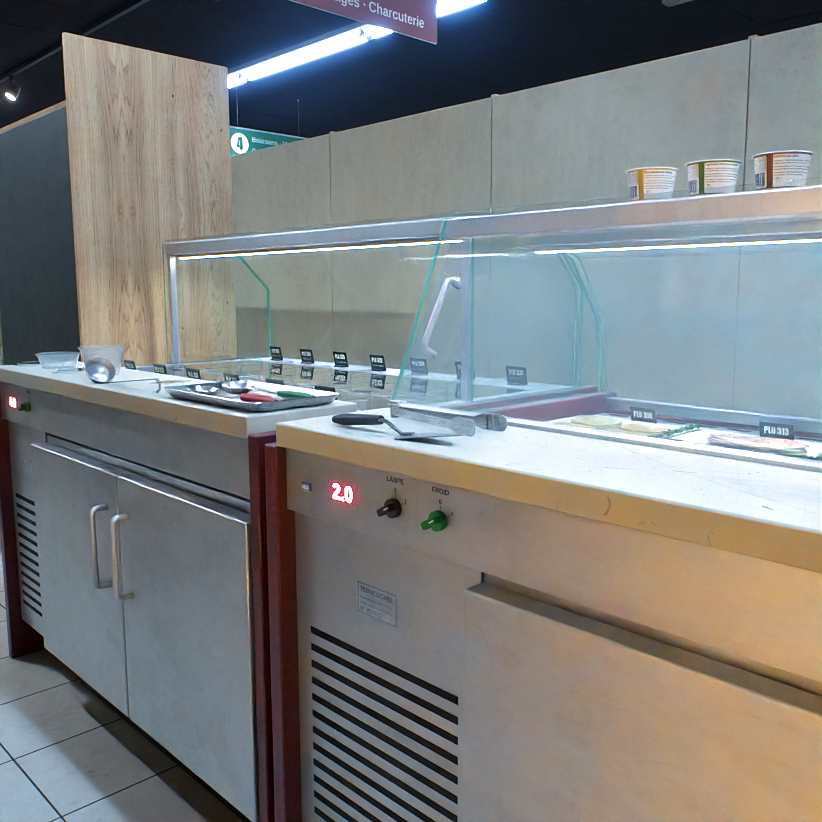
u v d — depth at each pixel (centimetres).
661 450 108.5
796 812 75.5
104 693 195.0
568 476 93.4
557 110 382.6
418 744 119.8
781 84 309.0
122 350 276.0
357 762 131.1
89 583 195.2
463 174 428.6
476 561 105.6
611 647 88.6
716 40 597.8
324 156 510.1
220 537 147.8
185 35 584.2
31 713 215.7
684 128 338.5
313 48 589.5
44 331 290.0
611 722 89.5
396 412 136.3
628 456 104.6
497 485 99.0
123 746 199.9
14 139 293.0
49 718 213.1
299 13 538.7
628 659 87.2
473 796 106.5
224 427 144.2
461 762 113.5
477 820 106.4
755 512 78.1
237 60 647.8
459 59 646.2
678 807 84.5
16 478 239.0
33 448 214.2
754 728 77.6
